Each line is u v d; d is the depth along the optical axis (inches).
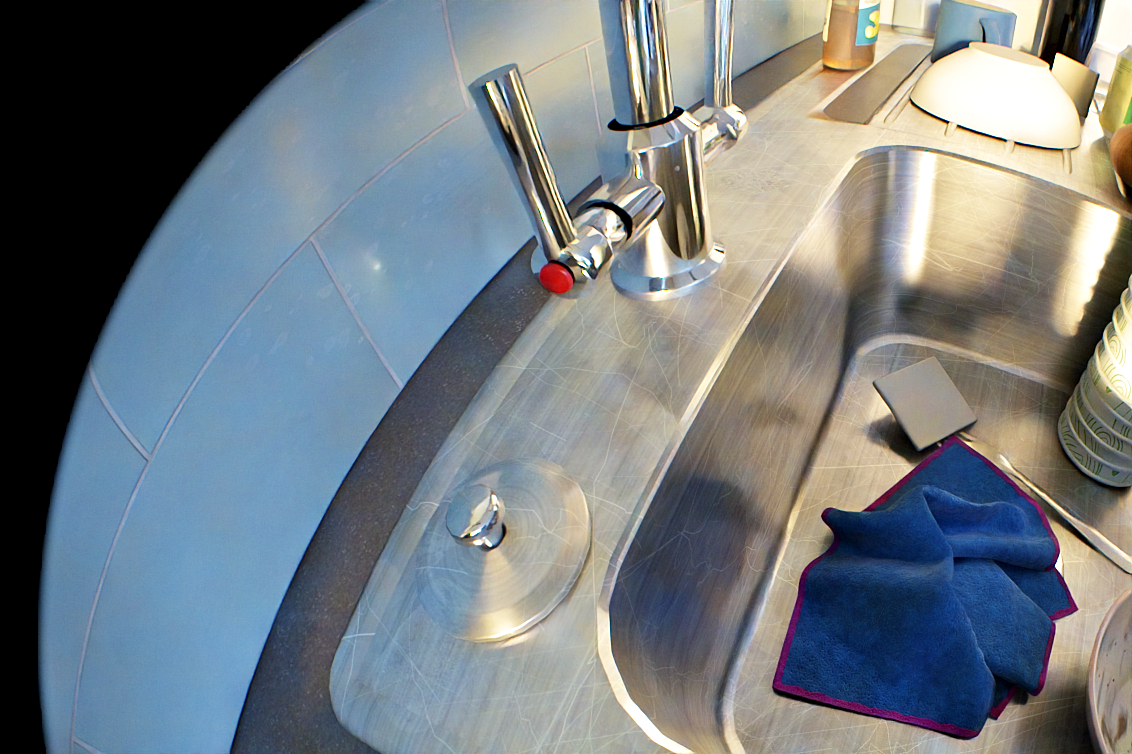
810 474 15.73
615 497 7.62
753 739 13.43
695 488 9.08
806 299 11.39
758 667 13.99
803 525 15.24
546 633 6.97
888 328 17.38
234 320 4.17
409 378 8.57
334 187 4.62
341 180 4.66
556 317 8.86
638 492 7.65
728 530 11.18
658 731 6.75
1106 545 15.22
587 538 7.24
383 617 6.99
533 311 9.12
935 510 14.00
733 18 6.04
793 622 14.24
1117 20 13.75
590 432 7.99
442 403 8.40
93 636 2.86
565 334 8.74
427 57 4.26
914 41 16.96
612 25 4.33
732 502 10.95
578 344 8.64
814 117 12.14
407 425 8.26
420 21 3.30
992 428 16.53
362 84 3.51
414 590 7.14
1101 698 13.04
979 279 14.94
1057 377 17.09
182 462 4.19
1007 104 11.63
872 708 13.63
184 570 4.74
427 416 8.31
